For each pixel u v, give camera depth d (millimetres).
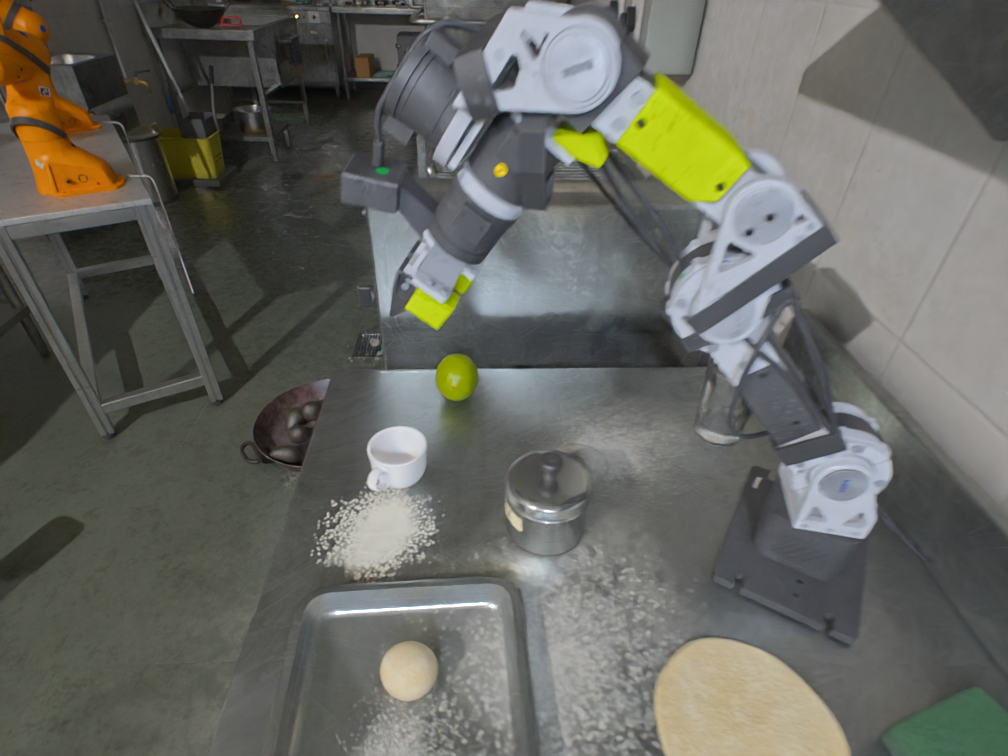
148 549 1591
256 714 453
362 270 3009
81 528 1643
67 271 2591
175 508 1709
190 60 4445
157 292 2761
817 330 753
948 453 592
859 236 724
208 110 4876
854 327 735
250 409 2082
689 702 461
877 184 692
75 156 1621
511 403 774
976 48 466
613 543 593
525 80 345
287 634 506
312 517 610
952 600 544
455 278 425
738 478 672
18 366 2256
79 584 1500
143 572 1533
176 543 1609
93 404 1855
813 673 490
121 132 3066
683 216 792
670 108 345
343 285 2869
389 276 826
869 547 598
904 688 482
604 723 454
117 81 3073
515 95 351
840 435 456
